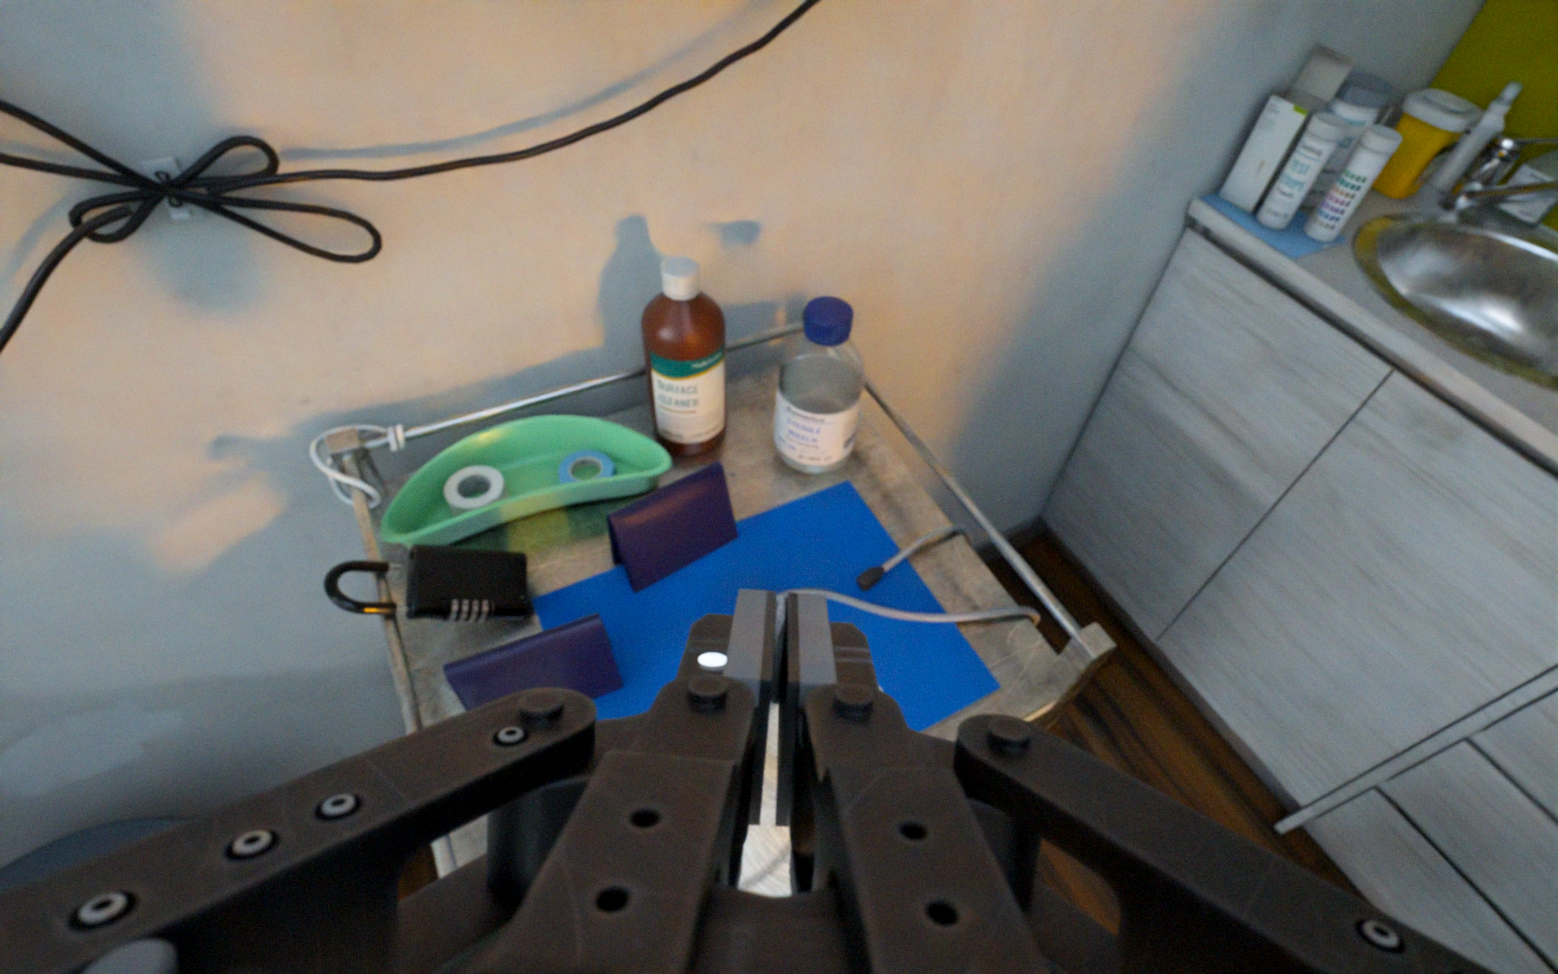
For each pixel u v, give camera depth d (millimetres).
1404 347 962
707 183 715
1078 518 1641
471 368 727
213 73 482
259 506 716
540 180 634
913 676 639
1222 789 1475
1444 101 1125
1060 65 833
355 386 680
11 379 543
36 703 744
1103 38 837
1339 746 1257
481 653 528
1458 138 1154
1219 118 1045
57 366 552
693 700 91
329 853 63
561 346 761
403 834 68
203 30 465
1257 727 1395
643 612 653
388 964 69
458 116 569
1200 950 67
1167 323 1283
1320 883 70
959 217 922
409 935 78
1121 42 855
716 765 71
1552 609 931
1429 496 1012
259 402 646
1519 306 1192
